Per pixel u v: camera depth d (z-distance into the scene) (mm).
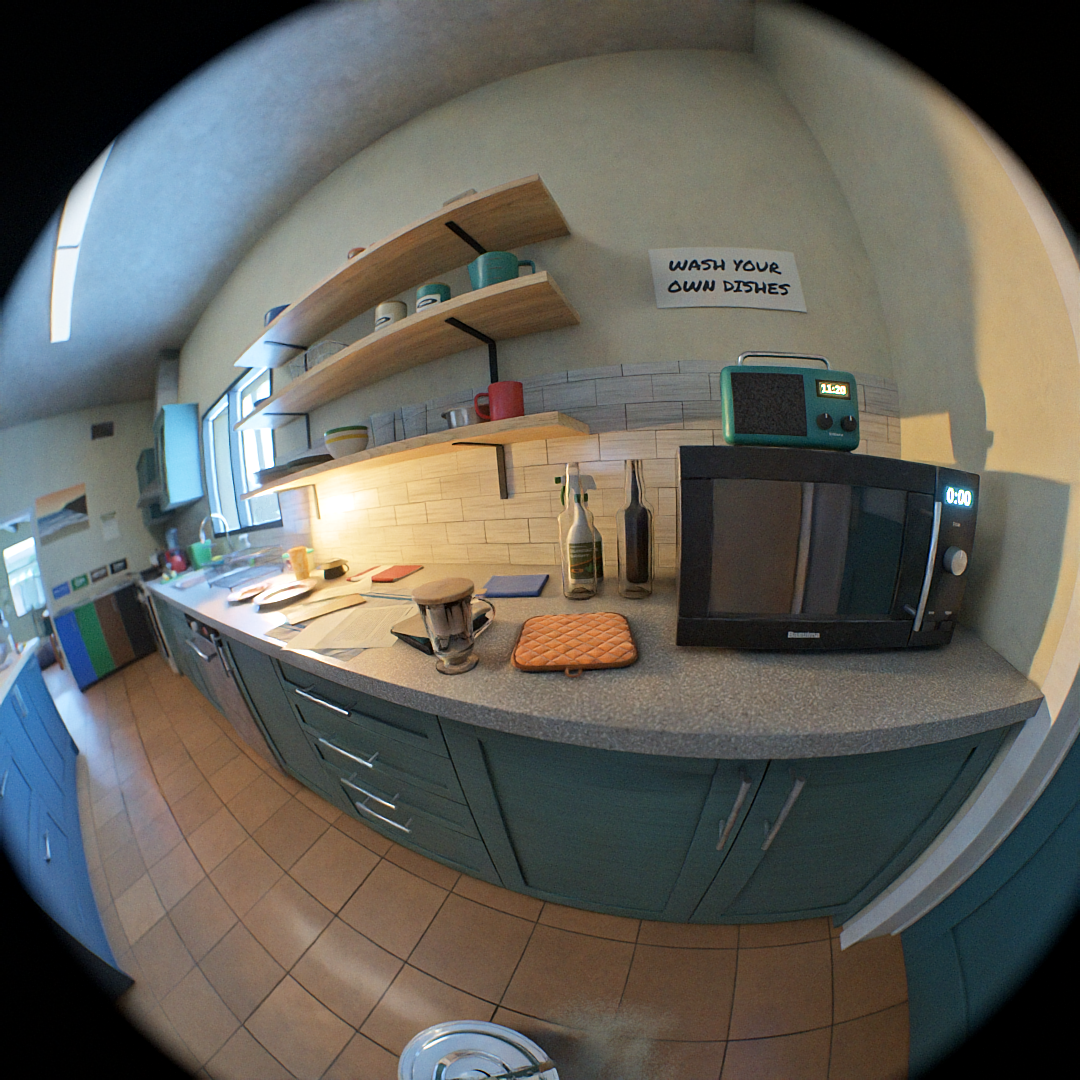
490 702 424
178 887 400
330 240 900
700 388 763
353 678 505
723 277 641
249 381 1383
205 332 1377
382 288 835
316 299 757
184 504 1863
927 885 239
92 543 1514
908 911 282
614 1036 329
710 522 429
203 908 393
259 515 7927
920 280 306
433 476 1073
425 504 1114
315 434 1214
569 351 843
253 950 359
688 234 623
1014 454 220
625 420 849
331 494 1253
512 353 889
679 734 345
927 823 294
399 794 678
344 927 585
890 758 303
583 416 878
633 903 584
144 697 1449
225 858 650
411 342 770
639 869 524
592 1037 332
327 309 847
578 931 668
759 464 386
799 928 501
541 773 498
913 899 255
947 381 361
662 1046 276
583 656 499
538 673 485
